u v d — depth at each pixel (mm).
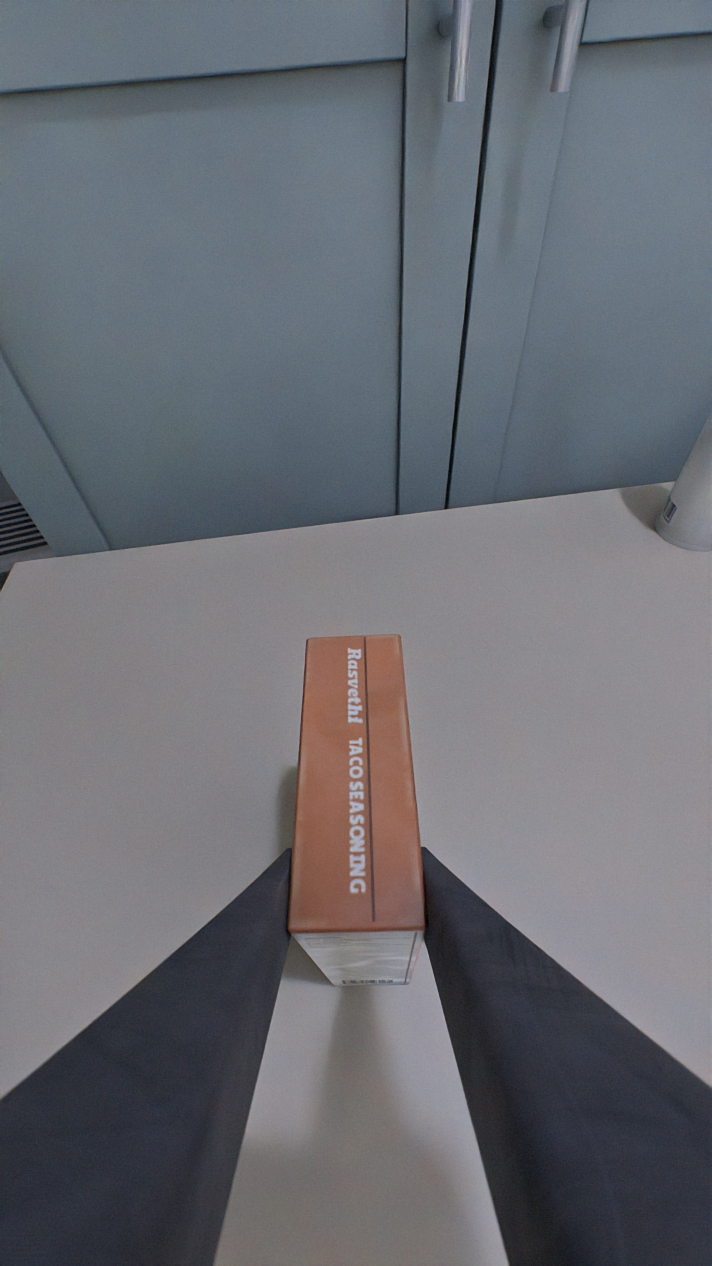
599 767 278
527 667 325
